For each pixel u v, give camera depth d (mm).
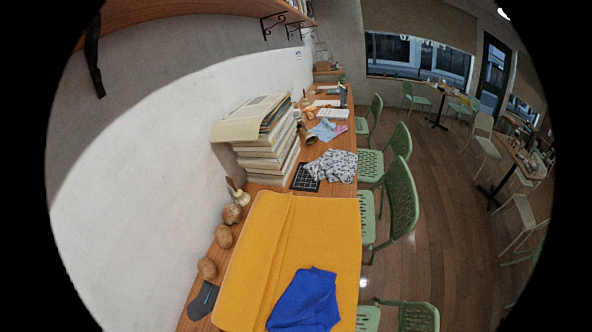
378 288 784
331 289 339
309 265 421
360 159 1159
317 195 622
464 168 1288
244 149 594
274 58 902
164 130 327
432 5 881
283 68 1059
